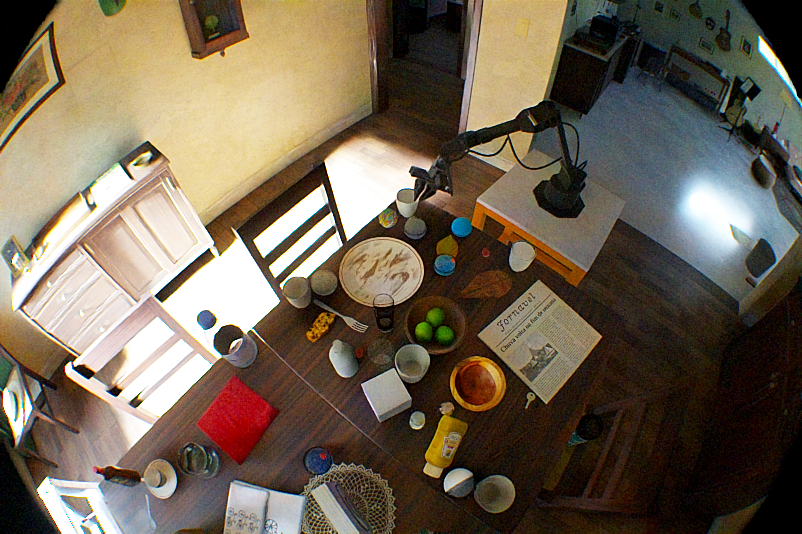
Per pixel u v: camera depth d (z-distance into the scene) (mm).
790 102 2027
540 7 1514
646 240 2141
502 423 798
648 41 3988
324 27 2065
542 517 1214
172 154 1736
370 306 997
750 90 2549
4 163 771
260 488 690
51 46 696
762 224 2327
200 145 1867
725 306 1798
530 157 1404
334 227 1353
